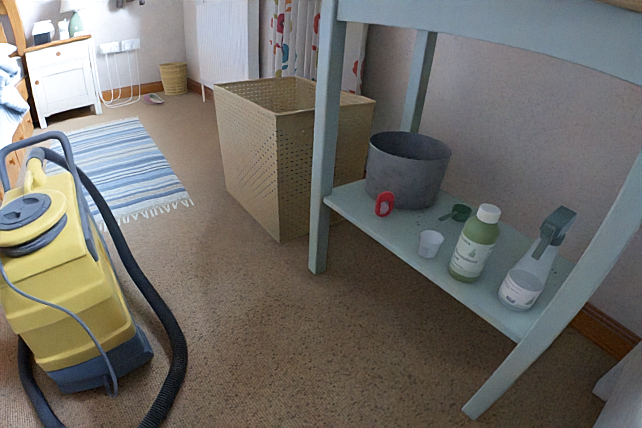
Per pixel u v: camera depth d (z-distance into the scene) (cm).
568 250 74.5
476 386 63.8
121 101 230.2
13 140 118.8
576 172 67.4
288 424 55.5
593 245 32.1
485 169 86.6
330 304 81.2
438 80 88.0
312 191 75.6
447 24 37.6
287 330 73.7
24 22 157.5
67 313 41.7
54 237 43.6
